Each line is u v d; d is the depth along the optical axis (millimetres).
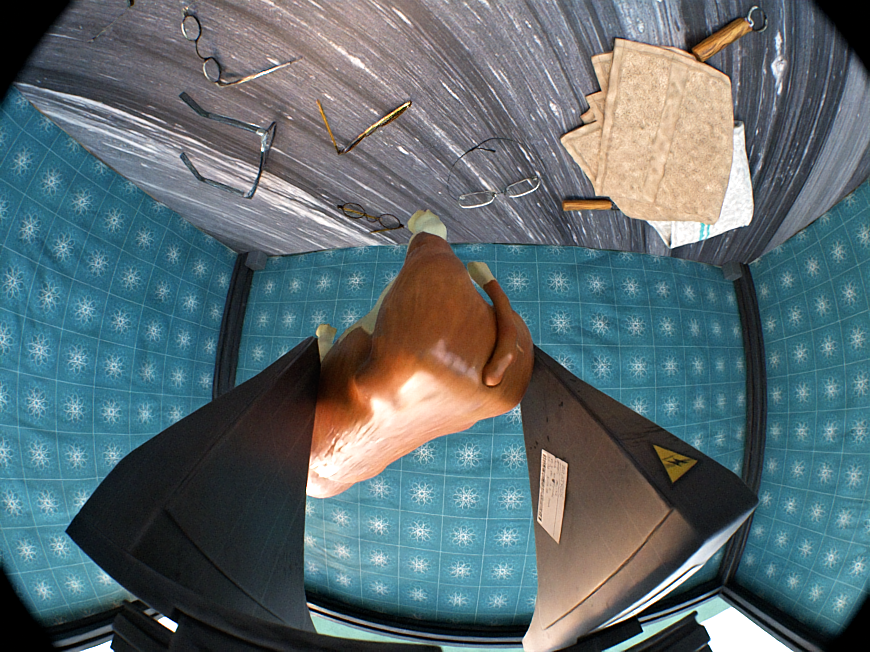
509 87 214
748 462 350
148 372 346
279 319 577
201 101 178
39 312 112
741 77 92
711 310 455
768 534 226
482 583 408
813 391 217
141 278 323
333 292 565
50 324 136
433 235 78
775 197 210
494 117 256
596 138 240
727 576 266
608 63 155
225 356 524
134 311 313
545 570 61
